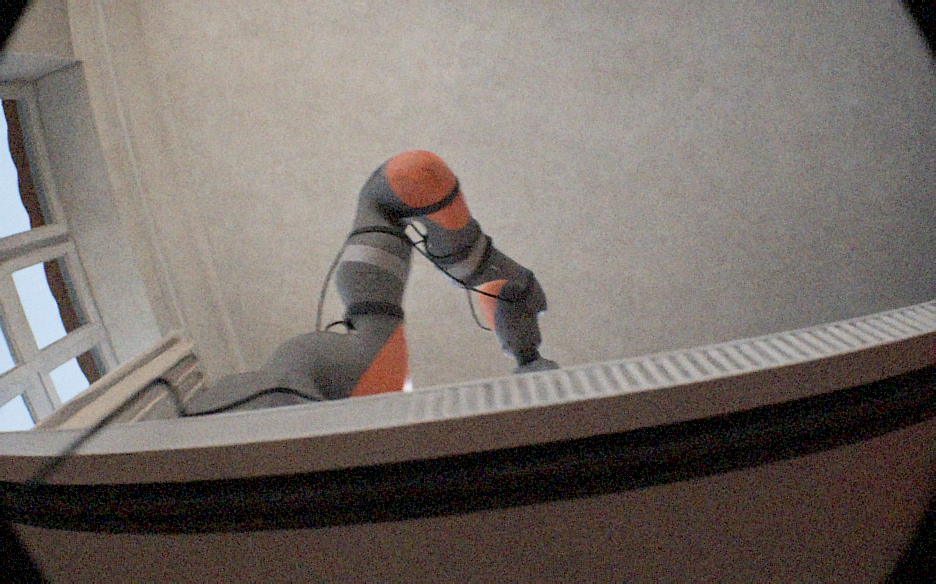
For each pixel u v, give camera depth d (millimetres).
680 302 3118
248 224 2981
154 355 2643
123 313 2793
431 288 3102
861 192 2874
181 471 315
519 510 346
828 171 2839
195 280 3076
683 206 2925
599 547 357
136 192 2740
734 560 365
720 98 2723
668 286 3085
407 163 853
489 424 299
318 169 2875
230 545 362
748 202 2910
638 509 346
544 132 2800
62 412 1936
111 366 2820
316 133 2811
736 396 292
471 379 3303
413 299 3126
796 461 333
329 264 3058
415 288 3103
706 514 348
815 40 2596
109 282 2732
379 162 2861
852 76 2651
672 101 2735
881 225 2938
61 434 350
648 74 2691
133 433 339
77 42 2274
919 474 343
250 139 2821
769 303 3116
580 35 2633
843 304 3115
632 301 3118
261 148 2837
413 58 2681
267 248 3028
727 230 2967
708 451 292
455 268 975
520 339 1024
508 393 322
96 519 325
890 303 3111
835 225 2945
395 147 2833
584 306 3132
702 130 2783
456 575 367
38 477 224
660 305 3125
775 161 2829
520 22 2616
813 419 286
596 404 294
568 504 344
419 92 2738
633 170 2862
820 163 2825
